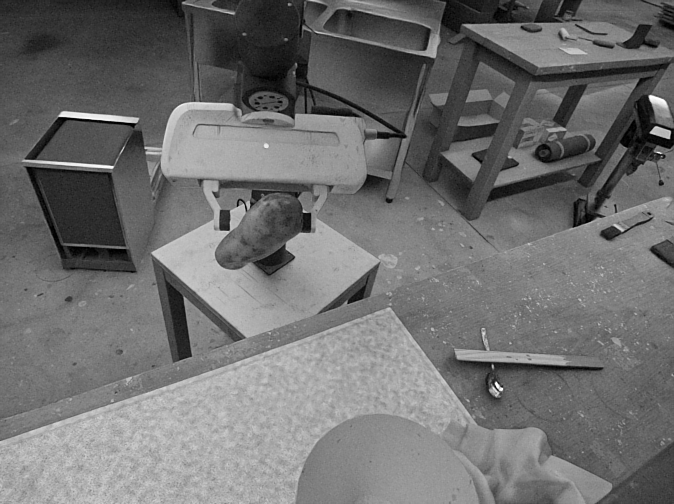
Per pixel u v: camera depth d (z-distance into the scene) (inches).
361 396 26.10
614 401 28.35
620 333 32.73
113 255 77.07
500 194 109.24
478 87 157.61
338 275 37.24
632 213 44.99
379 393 26.40
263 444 23.31
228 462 22.41
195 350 66.79
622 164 97.73
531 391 28.08
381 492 16.23
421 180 108.86
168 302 39.03
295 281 36.10
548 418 26.84
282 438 23.67
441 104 130.81
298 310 34.02
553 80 80.85
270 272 36.23
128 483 21.09
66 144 64.13
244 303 33.79
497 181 96.90
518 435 23.56
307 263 37.75
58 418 22.93
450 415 25.98
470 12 191.48
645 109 90.00
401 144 89.91
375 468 16.12
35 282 71.59
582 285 36.00
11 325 65.41
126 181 66.90
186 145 16.80
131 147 68.16
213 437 23.21
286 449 23.28
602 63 82.01
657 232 43.13
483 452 23.06
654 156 89.44
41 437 22.00
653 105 90.00
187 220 87.16
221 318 32.89
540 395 27.95
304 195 98.08
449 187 108.33
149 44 146.11
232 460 22.51
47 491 20.34
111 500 20.47
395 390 26.69
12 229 79.13
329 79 84.52
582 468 24.83
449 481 15.05
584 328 32.61
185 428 23.35
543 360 29.41
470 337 30.57
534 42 84.40
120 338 66.46
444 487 15.10
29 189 87.39
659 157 89.19
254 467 22.41
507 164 101.40
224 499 21.16
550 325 32.37
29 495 20.11
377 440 15.98
